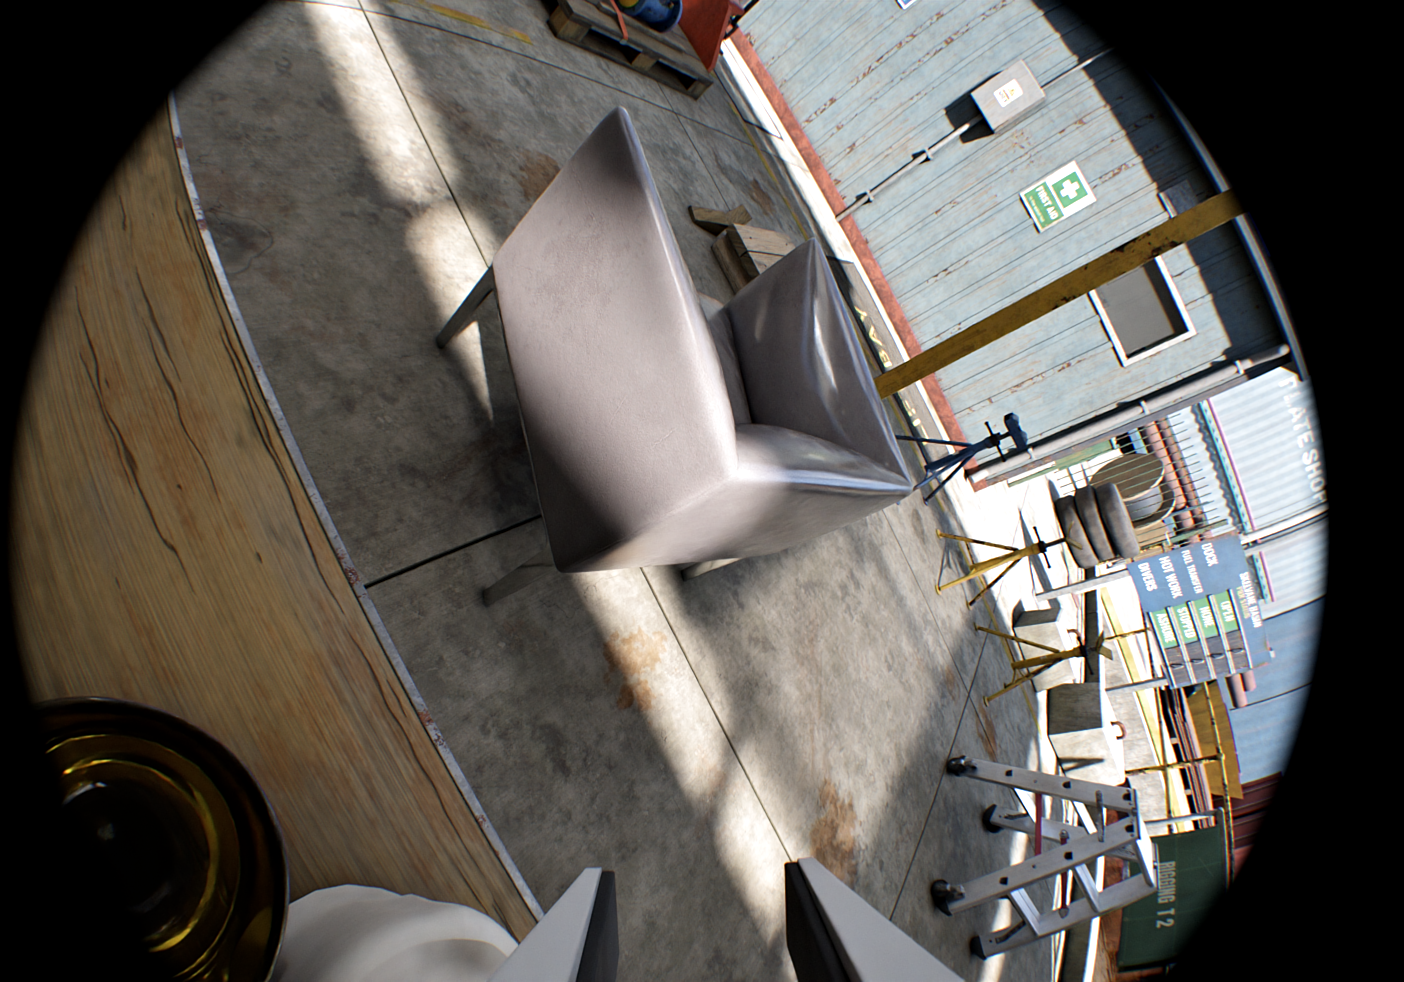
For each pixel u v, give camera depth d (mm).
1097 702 3888
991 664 3441
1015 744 3325
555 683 1302
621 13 2513
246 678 184
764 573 2033
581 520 973
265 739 182
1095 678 5363
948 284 4111
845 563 2491
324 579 214
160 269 200
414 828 206
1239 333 3117
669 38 2829
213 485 195
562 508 1010
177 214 210
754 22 4211
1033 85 3257
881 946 57
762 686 1815
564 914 68
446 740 1091
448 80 1734
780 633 1979
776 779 1714
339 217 1293
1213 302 3162
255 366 221
